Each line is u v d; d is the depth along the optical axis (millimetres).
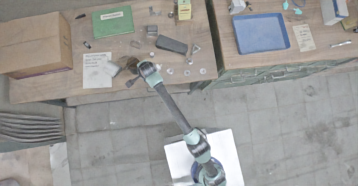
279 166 1965
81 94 1106
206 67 1158
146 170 1901
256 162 1960
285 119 2026
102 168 1881
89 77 1118
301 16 1167
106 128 1929
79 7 1181
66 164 1865
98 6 1171
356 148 2030
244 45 1119
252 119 2009
